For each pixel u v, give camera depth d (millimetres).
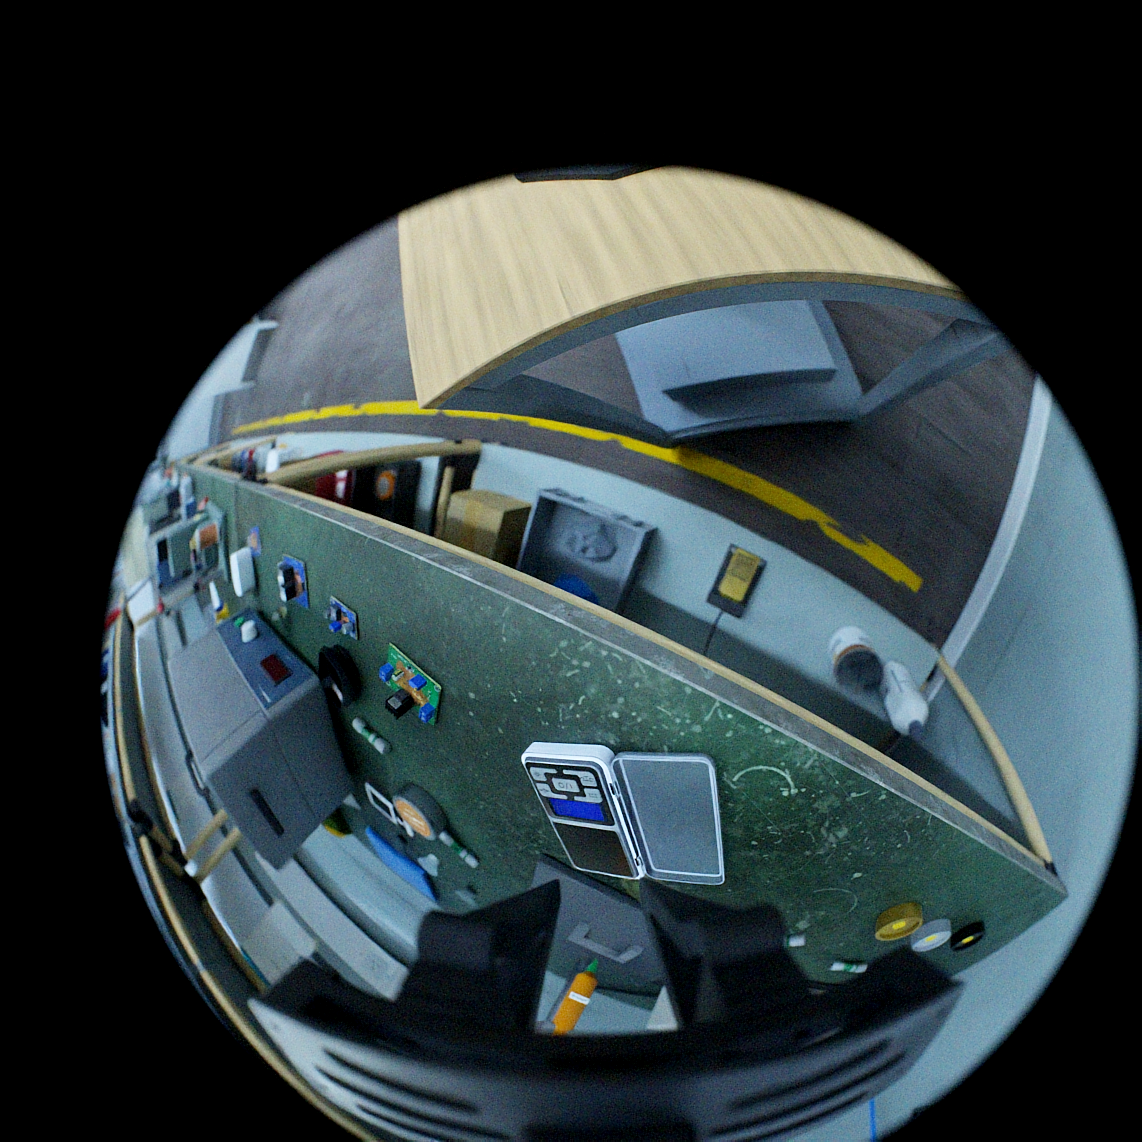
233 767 209
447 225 81
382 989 426
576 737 231
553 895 126
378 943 528
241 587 314
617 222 82
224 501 318
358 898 584
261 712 254
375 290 592
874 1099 177
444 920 70
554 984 608
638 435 551
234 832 450
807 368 405
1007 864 151
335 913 505
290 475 365
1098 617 182
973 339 75
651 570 841
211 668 251
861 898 219
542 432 857
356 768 420
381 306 651
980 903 177
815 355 383
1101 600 171
